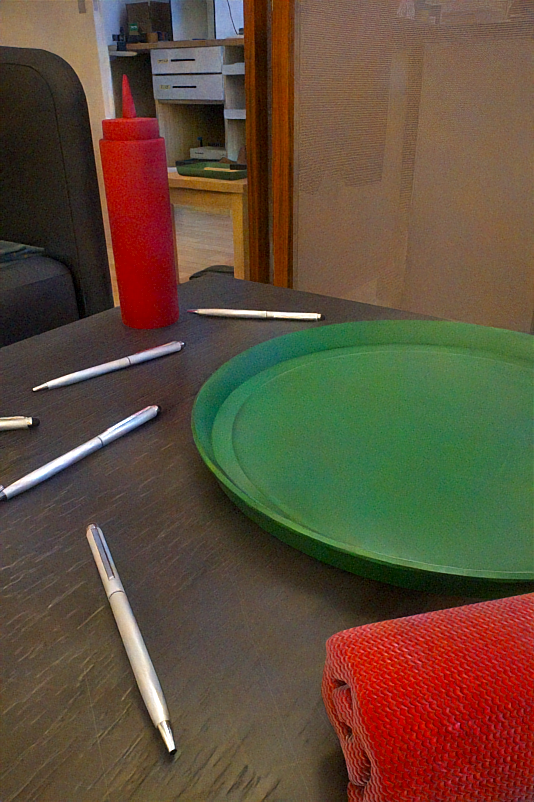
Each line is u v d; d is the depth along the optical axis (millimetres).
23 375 494
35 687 238
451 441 388
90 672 244
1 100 894
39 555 305
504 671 177
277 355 494
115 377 488
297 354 506
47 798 201
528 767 171
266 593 281
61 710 229
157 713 220
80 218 913
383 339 529
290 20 1229
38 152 890
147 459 381
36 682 240
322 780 205
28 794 202
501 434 395
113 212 538
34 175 913
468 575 258
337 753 214
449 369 484
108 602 277
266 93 1402
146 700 226
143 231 539
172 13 3337
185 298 664
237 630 262
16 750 216
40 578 291
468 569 261
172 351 528
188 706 230
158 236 547
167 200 547
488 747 169
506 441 387
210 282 716
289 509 327
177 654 251
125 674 243
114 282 2332
